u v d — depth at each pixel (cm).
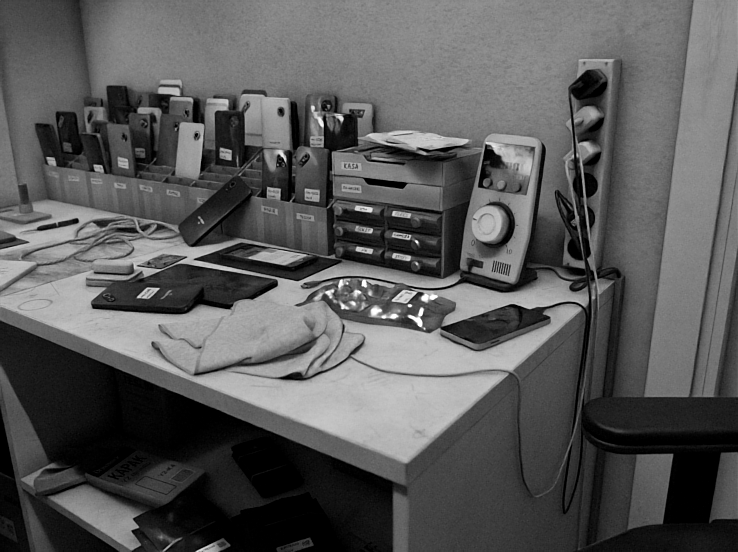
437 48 119.8
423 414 71.3
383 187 113.5
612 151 106.8
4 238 135.0
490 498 82.0
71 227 147.3
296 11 135.2
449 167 107.2
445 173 106.4
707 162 98.3
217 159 146.1
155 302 99.8
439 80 121.2
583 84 97.1
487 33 113.8
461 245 115.2
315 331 87.4
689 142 99.0
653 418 83.4
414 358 84.0
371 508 112.1
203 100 156.9
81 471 120.1
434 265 110.5
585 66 102.1
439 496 70.1
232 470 122.6
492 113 117.0
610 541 85.3
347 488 117.2
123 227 141.8
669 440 81.3
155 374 83.2
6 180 165.5
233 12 144.7
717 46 93.7
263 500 114.4
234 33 146.1
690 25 95.0
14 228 147.2
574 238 106.0
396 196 112.4
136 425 132.4
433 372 80.3
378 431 68.3
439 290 106.8
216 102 151.0
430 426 69.1
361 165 114.9
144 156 156.9
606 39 103.3
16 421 118.4
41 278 114.8
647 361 112.7
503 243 105.8
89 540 135.2
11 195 167.1
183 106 153.4
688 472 86.5
